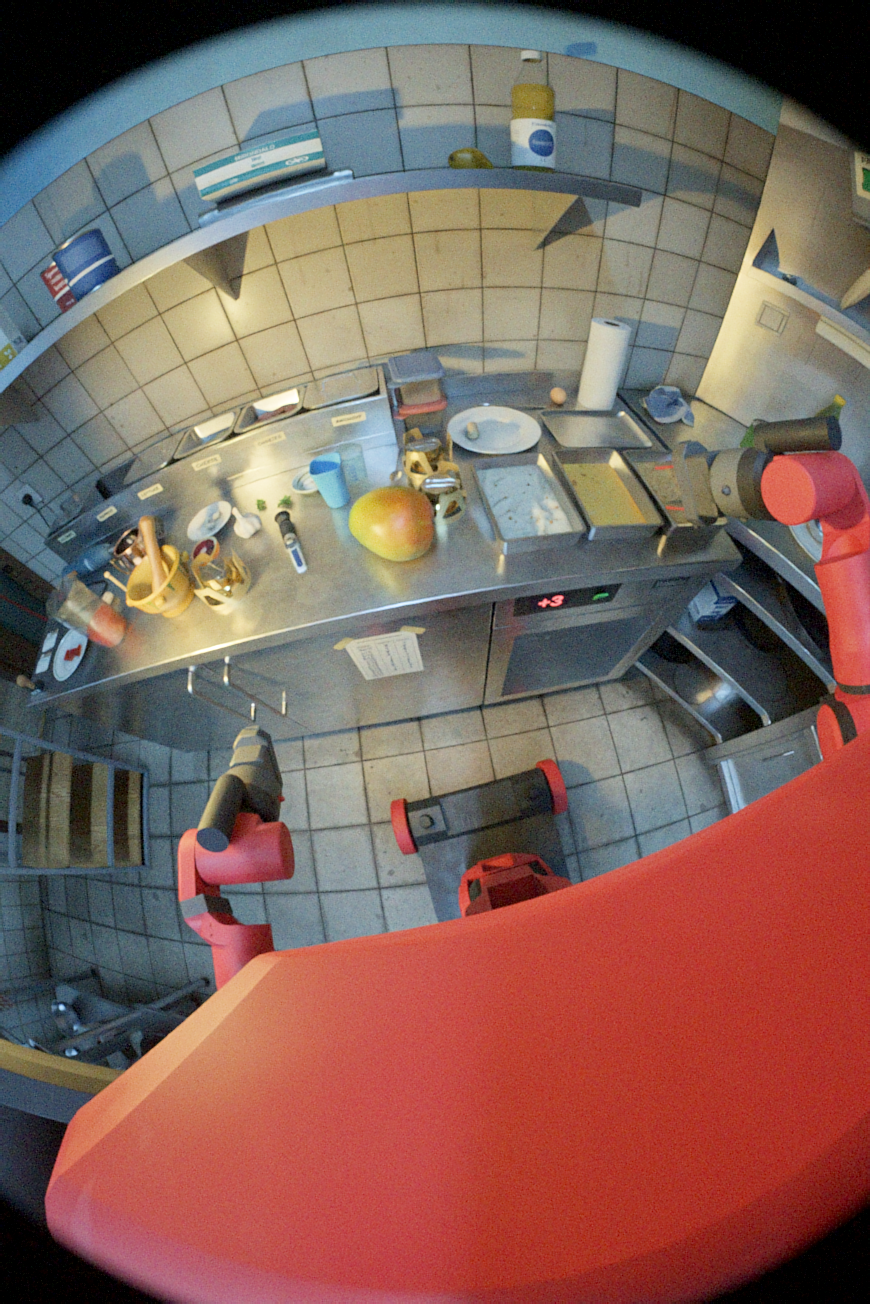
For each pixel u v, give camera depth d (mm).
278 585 625
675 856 55
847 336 274
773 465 218
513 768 1343
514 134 176
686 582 693
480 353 726
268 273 440
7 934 859
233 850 313
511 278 532
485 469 665
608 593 694
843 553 228
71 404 508
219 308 478
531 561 596
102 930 1146
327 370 710
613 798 1263
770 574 750
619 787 1275
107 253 193
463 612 694
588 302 580
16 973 788
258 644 610
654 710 1368
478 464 652
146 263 227
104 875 1259
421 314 611
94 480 710
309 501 704
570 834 1233
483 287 555
